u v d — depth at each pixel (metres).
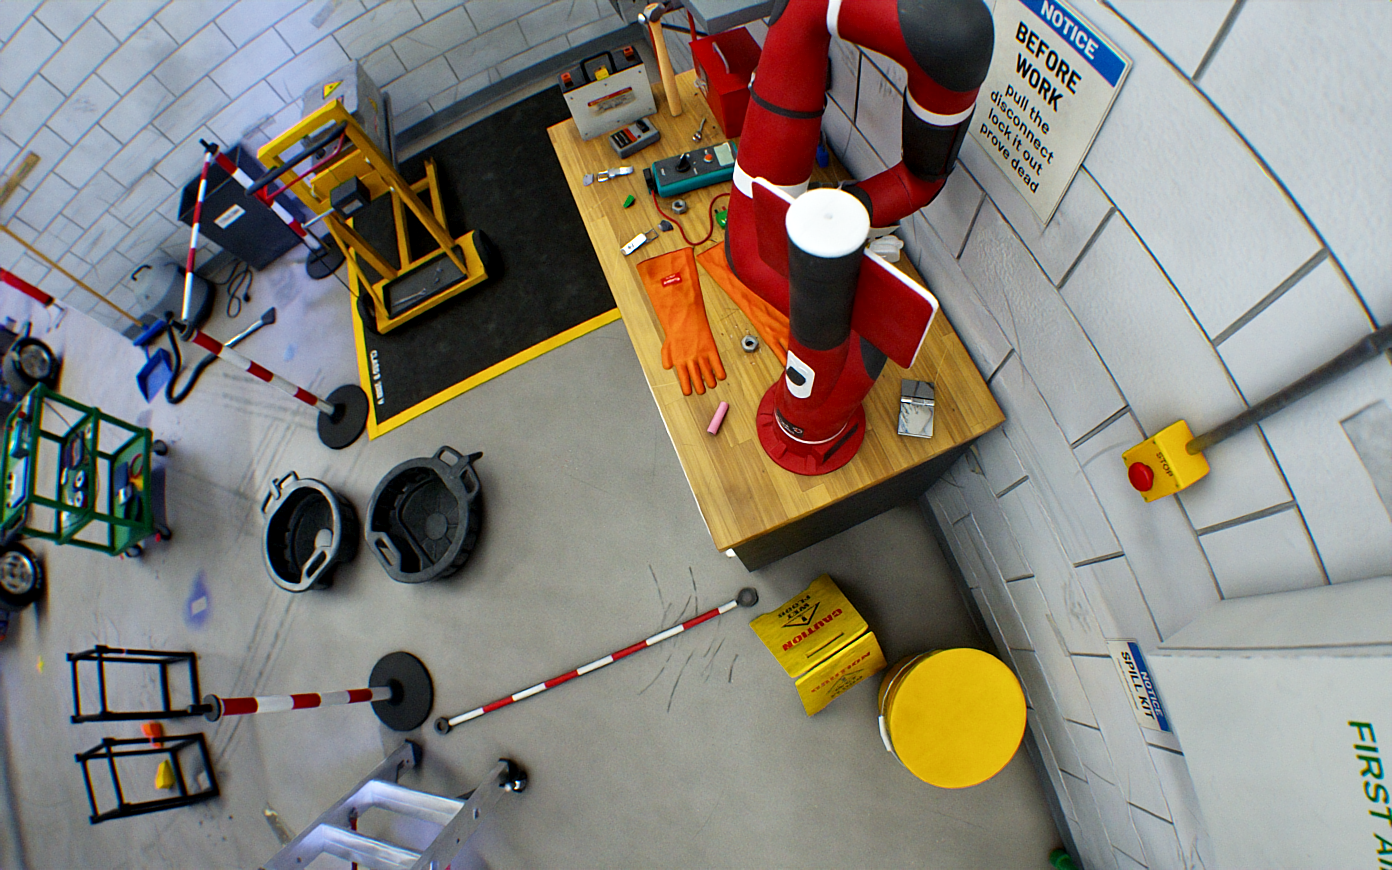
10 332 2.896
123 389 2.716
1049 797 1.537
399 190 1.897
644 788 1.754
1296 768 0.361
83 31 1.294
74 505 1.857
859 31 0.521
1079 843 1.373
